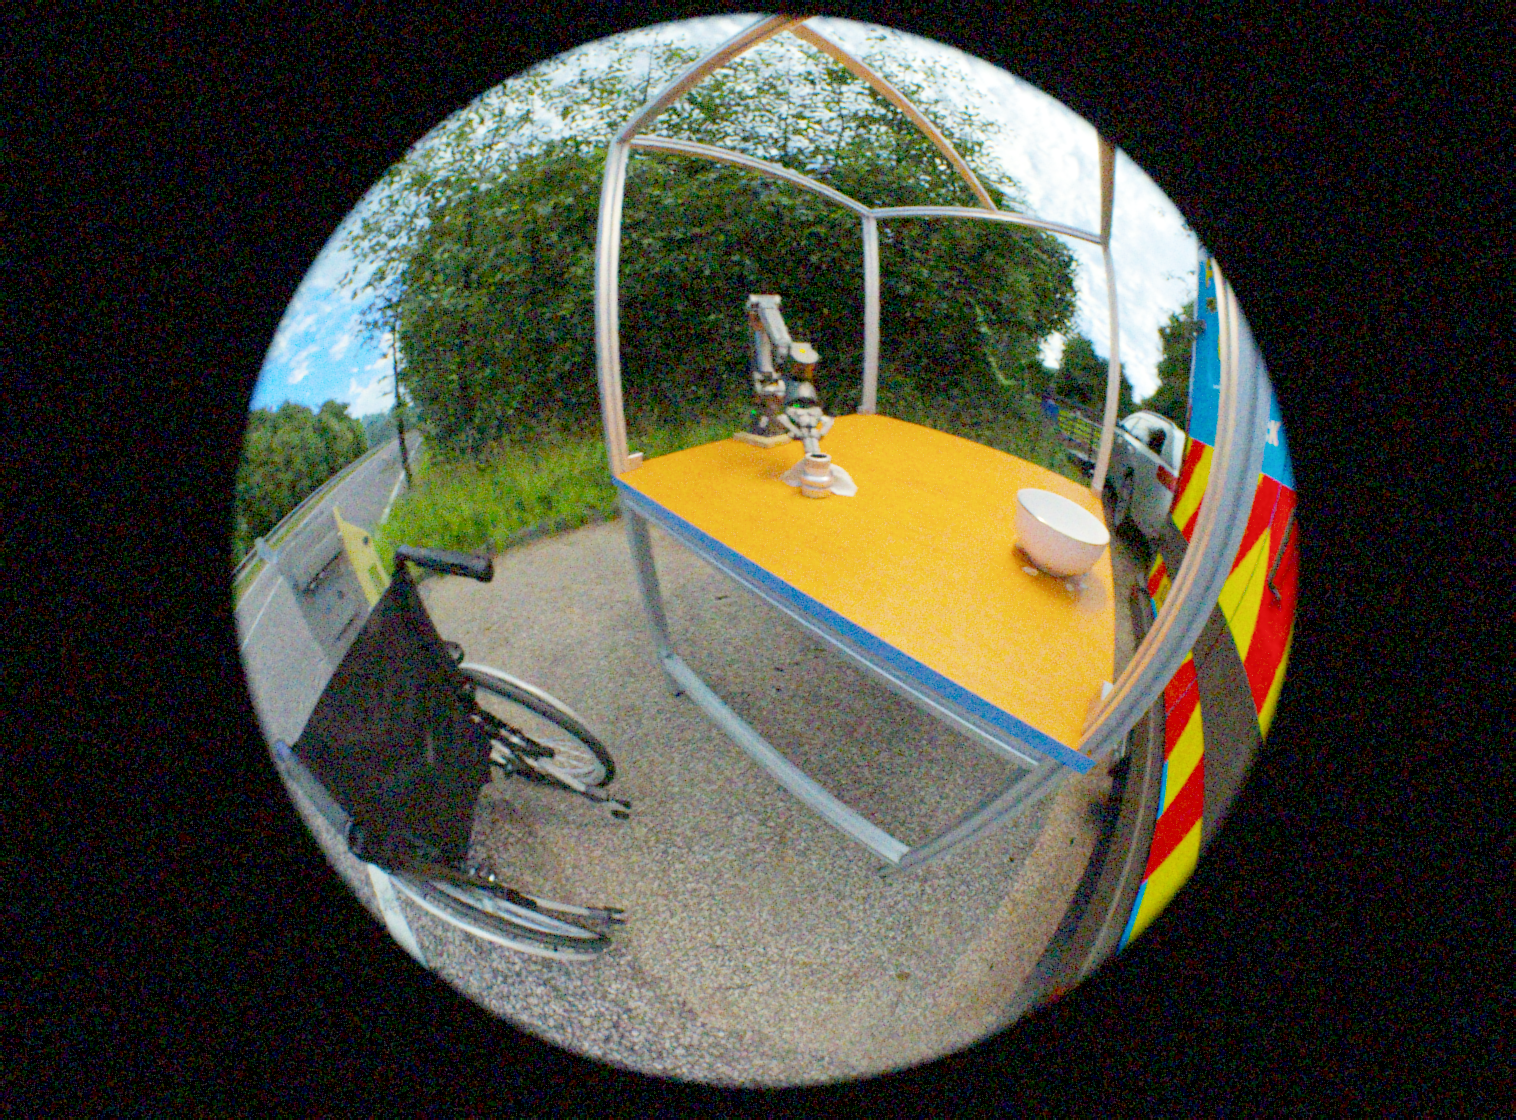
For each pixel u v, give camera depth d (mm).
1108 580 437
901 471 841
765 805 911
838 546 543
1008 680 307
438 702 397
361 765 140
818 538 563
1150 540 1650
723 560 593
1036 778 261
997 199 2123
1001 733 294
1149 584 850
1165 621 138
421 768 280
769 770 848
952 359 4288
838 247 2354
